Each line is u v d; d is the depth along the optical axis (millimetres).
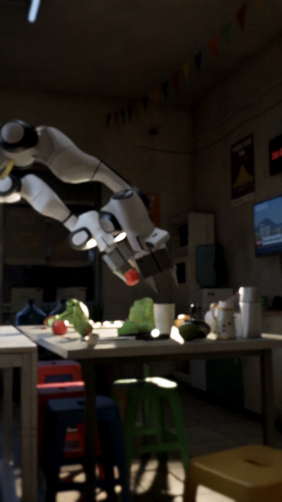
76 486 2046
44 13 3956
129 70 4970
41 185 2331
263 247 4265
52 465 2037
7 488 2090
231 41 4440
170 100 5742
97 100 5598
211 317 2053
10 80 5149
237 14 3397
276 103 4358
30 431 1427
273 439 1802
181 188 5810
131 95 5582
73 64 4822
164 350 1610
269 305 4413
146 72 5020
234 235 4994
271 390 1818
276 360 3536
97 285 5519
